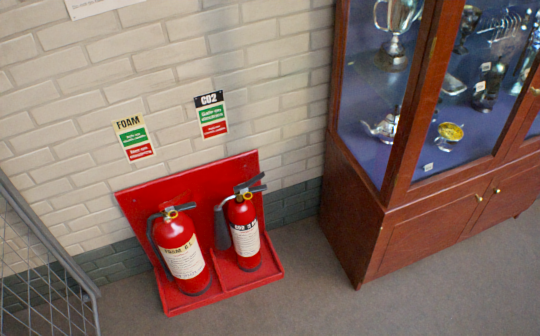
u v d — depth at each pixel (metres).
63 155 1.252
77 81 1.092
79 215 1.471
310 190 1.881
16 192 1.234
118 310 1.771
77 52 1.031
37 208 1.369
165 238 1.418
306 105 1.481
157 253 1.543
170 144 1.388
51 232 1.482
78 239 1.565
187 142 1.407
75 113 1.162
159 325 1.717
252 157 1.531
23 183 1.271
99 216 1.514
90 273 1.754
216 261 1.834
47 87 1.068
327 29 1.265
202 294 1.769
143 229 1.612
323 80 1.416
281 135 1.550
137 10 1.008
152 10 1.024
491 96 1.455
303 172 1.763
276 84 1.359
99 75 1.105
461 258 1.823
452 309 1.664
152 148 1.363
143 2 0.999
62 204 1.400
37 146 1.191
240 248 1.669
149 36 1.076
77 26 0.980
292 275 1.841
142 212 1.537
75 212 1.452
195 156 1.468
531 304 1.630
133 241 1.696
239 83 1.300
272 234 1.994
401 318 1.662
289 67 1.323
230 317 1.726
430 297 1.712
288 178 1.756
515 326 1.576
